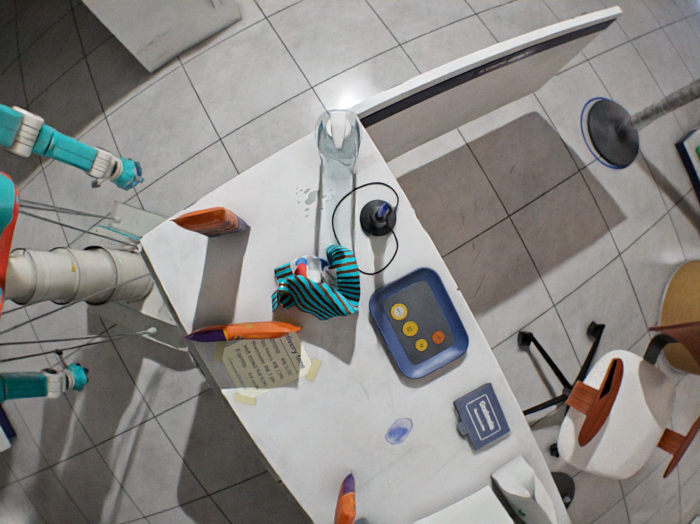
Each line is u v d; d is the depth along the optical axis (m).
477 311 1.690
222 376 0.768
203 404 1.674
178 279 0.773
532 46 0.914
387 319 0.768
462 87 1.034
